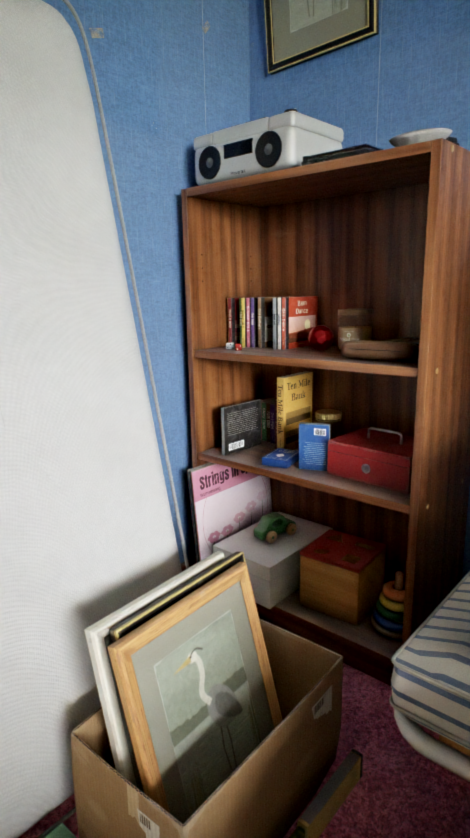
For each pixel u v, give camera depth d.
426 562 1.126
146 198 1.278
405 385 1.316
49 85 0.944
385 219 1.271
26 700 0.855
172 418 1.439
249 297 1.474
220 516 1.496
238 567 0.962
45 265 0.919
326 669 0.986
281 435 1.413
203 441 1.456
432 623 0.767
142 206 1.273
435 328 0.989
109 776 0.749
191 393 1.411
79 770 0.809
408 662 0.691
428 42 1.167
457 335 1.075
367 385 1.383
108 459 0.988
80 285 0.967
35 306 0.902
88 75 1.127
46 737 0.876
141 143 1.246
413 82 1.202
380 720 1.104
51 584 0.895
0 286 0.862
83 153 0.989
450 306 1.027
